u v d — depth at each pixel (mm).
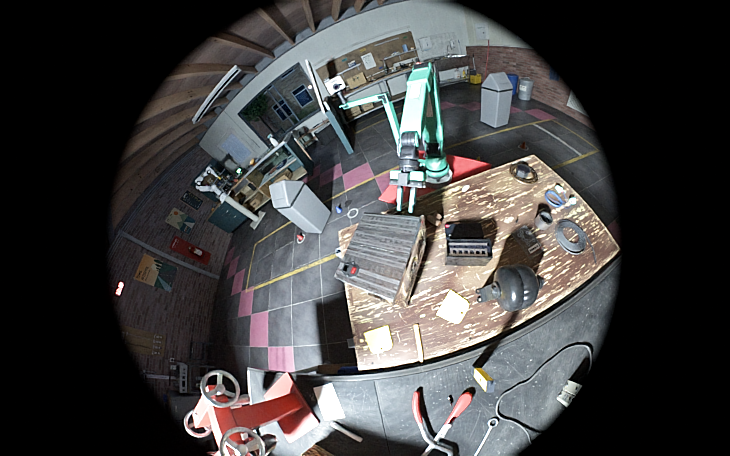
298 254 2071
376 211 1828
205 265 2882
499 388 265
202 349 1890
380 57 2534
